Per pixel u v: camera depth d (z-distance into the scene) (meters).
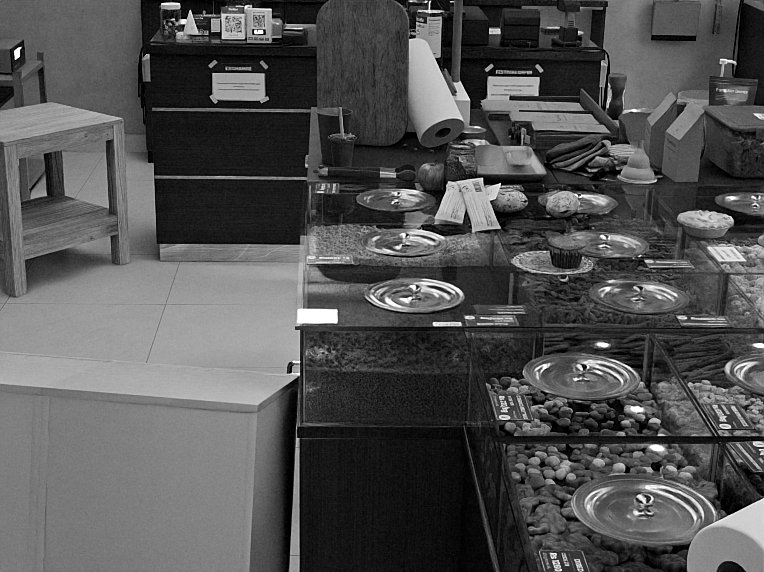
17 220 4.959
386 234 2.859
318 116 3.390
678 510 1.743
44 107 5.416
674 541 1.648
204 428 2.216
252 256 5.487
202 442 2.219
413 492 2.445
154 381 2.375
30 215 5.326
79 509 2.258
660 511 1.737
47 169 5.566
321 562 2.487
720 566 1.463
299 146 5.330
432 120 3.525
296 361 2.916
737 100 3.621
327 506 2.447
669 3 6.986
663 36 7.068
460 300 2.464
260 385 2.398
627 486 1.795
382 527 2.467
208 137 5.303
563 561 1.599
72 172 6.812
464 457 2.425
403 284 2.554
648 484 1.794
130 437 2.236
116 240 5.387
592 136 3.443
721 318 2.403
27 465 2.266
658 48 7.176
